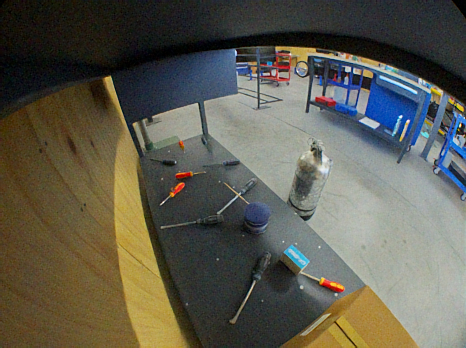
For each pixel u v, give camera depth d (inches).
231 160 40.92
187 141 52.56
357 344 7.93
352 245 31.13
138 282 14.90
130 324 8.78
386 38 4.71
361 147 60.21
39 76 3.10
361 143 62.70
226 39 20.63
